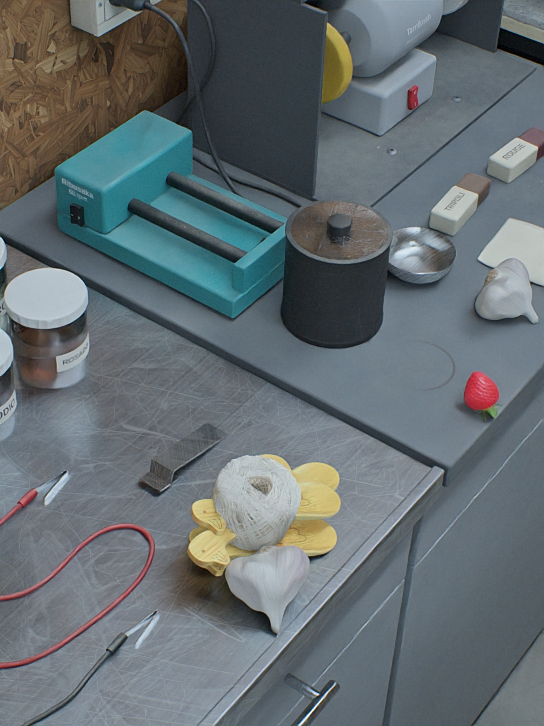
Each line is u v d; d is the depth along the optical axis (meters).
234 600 1.184
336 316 1.395
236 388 1.375
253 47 1.535
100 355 1.403
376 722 1.560
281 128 1.575
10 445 1.307
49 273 1.349
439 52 1.854
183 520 1.247
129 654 1.140
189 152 1.561
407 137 1.702
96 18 1.511
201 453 1.309
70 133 1.626
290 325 1.434
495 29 1.837
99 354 1.404
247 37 1.533
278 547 1.169
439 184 1.643
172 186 1.543
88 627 1.156
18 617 1.163
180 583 1.195
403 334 1.443
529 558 1.839
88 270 1.501
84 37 1.573
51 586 1.188
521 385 1.393
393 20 1.610
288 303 1.422
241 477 1.178
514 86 1.801
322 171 1.643
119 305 1.461
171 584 1.194
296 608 1.180
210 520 1.171
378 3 1.602
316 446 1.321
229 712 1.104
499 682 2.022
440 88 1.788
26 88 1.529
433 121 1.731
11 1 1.451
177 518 1.249
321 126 1.713
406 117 1.735
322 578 1.205
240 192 1.616
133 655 1.139
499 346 1.435
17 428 1.324
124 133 1.538
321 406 1.373
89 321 1.440
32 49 1.510
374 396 1.374
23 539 1.225
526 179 1.657
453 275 1.518
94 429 1.327
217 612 1.174
